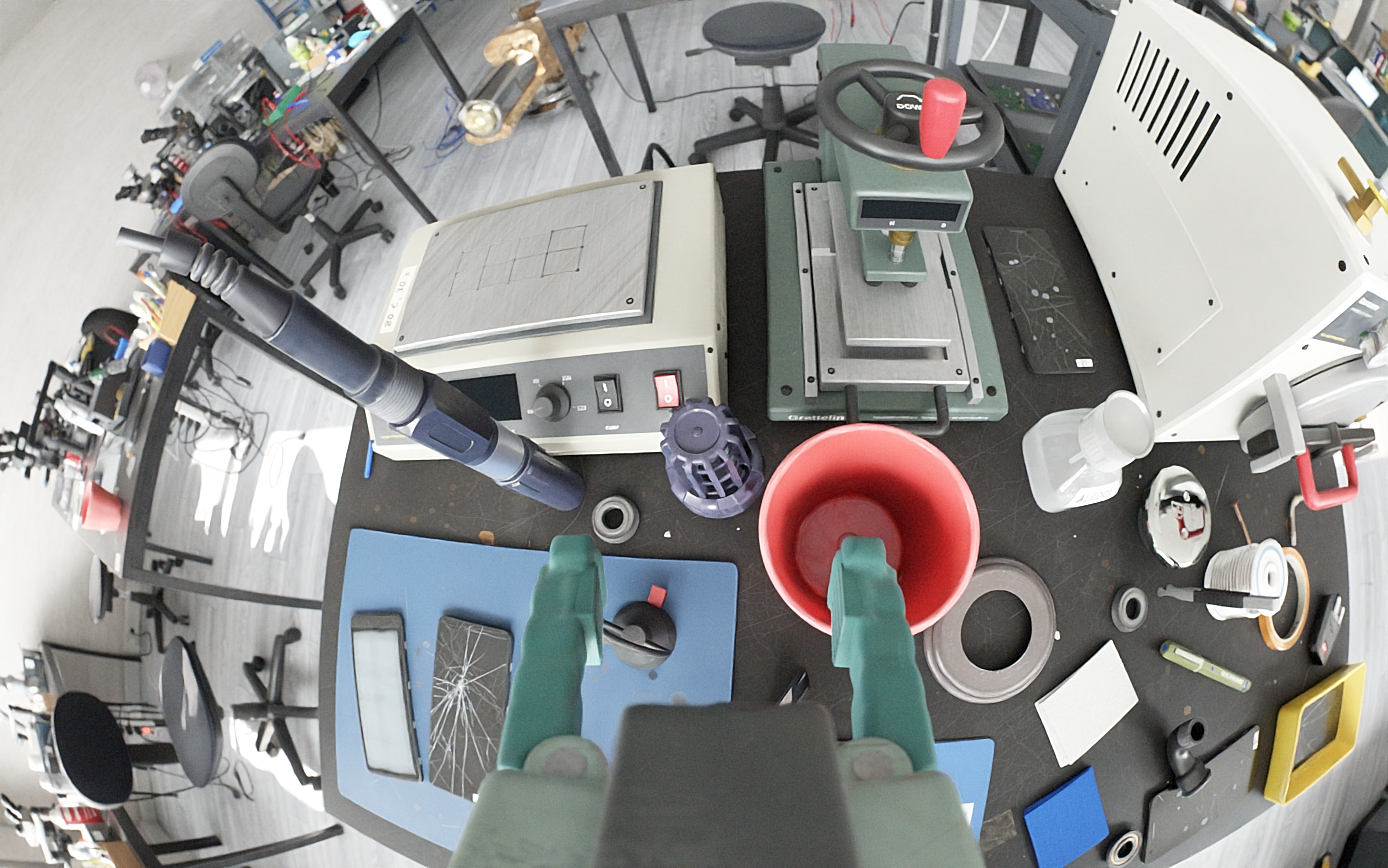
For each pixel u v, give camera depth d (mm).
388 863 887
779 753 56
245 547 1363
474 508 367
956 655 258
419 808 286
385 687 322
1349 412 105
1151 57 159
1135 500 265
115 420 660
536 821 61
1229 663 195
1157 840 159
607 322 307
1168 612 230
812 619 206
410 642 337
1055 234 347
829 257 338
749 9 994
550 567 160
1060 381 307
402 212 1765
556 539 164
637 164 1523
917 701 100
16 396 713
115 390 668
